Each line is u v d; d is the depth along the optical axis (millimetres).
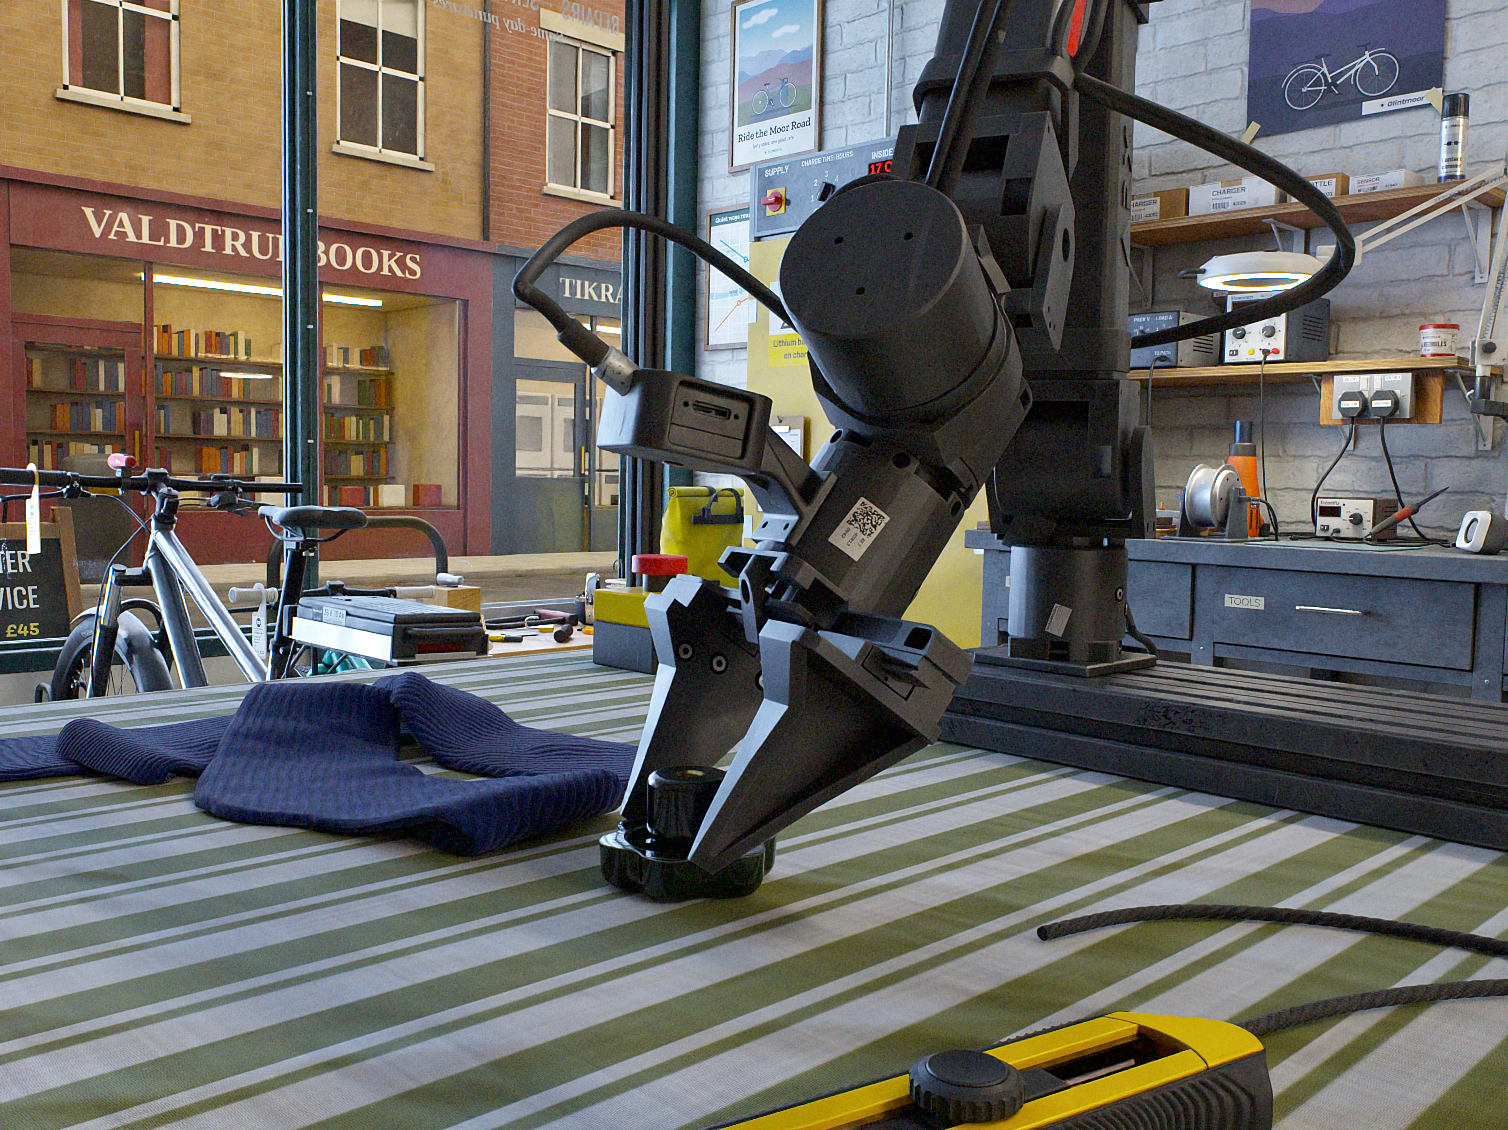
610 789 523
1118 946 398
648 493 1042
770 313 3461
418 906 421
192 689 814
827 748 431
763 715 418
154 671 2661
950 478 465
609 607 938
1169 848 505
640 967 373
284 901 424
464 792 520
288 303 3482
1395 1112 296
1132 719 618
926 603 3127
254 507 2747
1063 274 497
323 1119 283
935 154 450
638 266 1036
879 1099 260
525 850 486
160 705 759
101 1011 336
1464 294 2732
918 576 461
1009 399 454
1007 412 457
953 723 692
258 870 455
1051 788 600
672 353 4358
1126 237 662
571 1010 343
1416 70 2778
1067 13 501
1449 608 2195
